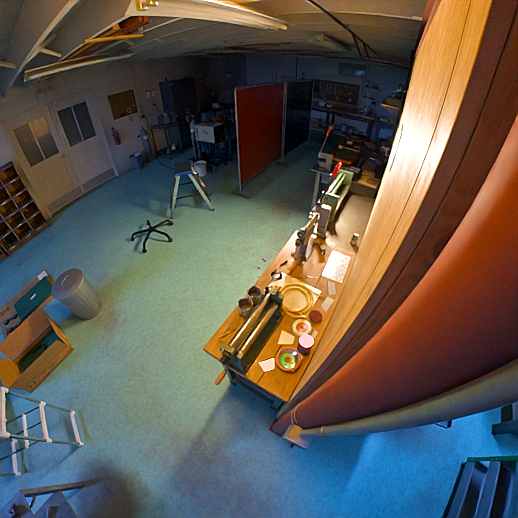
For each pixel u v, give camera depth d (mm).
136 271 2546
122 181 4355
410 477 1013
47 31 624
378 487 1009
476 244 79
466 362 86
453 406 81
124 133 4263
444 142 120
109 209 3571
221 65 5614
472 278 80
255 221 3197
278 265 1482
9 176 2577
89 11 850
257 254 2733
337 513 922
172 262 2651
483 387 67
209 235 2996
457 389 85
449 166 122
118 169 4519
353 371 212
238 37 2267
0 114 2086
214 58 5276
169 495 1018
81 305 1869
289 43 2788
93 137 3767
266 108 3304
